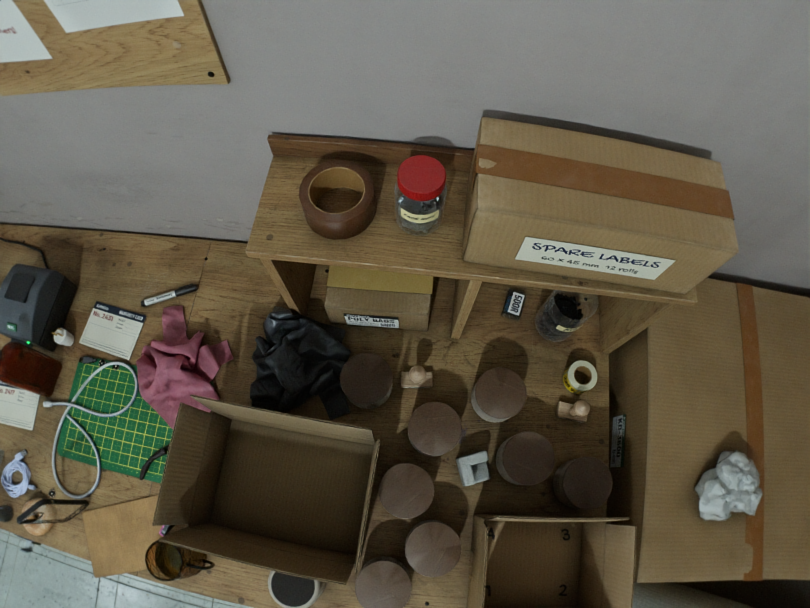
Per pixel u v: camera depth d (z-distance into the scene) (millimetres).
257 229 707
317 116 694
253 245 697
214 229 1077
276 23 536
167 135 762
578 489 820
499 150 581
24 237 1119
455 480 906
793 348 870
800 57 443
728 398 834
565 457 919
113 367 982
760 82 492
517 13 488
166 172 870
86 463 902
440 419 872
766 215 742
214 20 534
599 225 542
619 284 672
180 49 568
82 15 505
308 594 754
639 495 792
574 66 545
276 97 662
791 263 872
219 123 726
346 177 708
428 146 712
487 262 672
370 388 894
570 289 680
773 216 740
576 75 558
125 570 821
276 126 724
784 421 810
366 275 956
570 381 940
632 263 605
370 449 925
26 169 885
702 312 901
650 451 800
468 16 502
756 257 879
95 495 880
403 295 941
